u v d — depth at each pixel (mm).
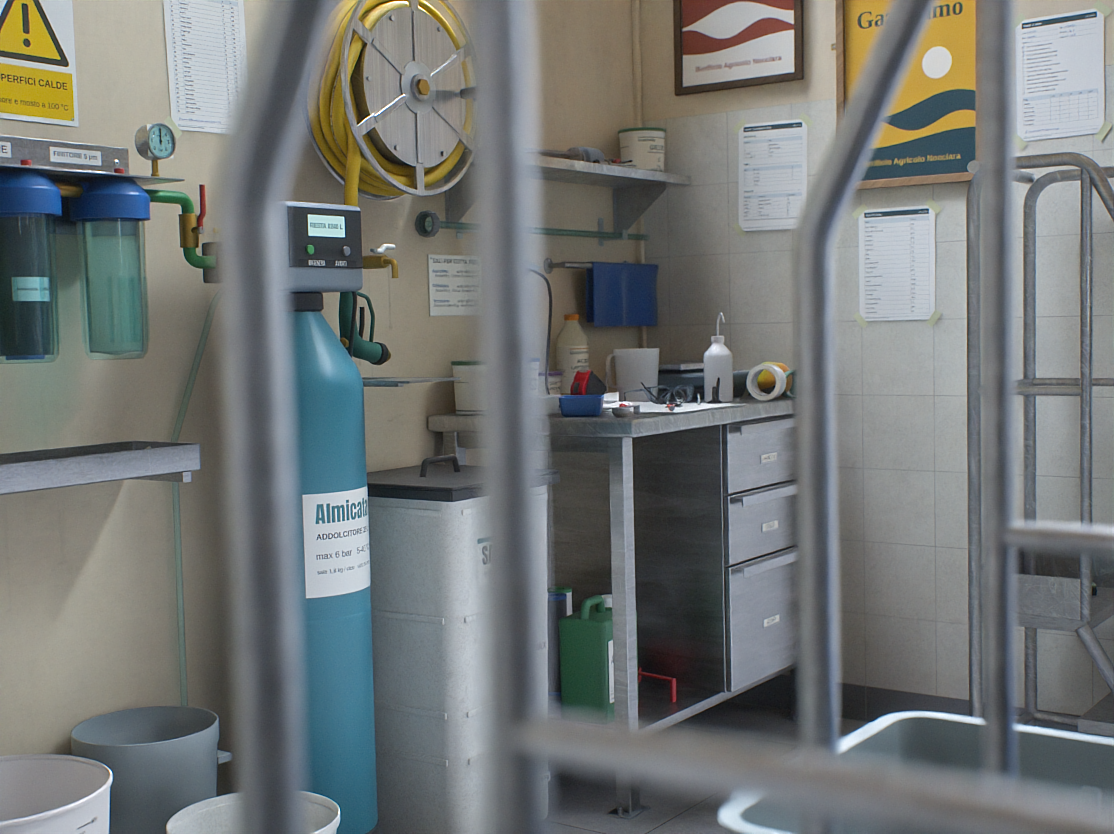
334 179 3235
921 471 3831
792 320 4016
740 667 3639
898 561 3886
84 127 2696
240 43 3001
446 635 2983
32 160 2603
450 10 3271
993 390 1013
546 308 3908
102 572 2747
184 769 2569
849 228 3900
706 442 3597
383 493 3034
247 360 622
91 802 2262
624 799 3273
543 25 3872
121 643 2786
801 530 1105
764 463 3726
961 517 3777
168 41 2849
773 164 4016
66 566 2681
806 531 1100
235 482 628
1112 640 3578
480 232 545
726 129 4094
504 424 546
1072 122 3546
